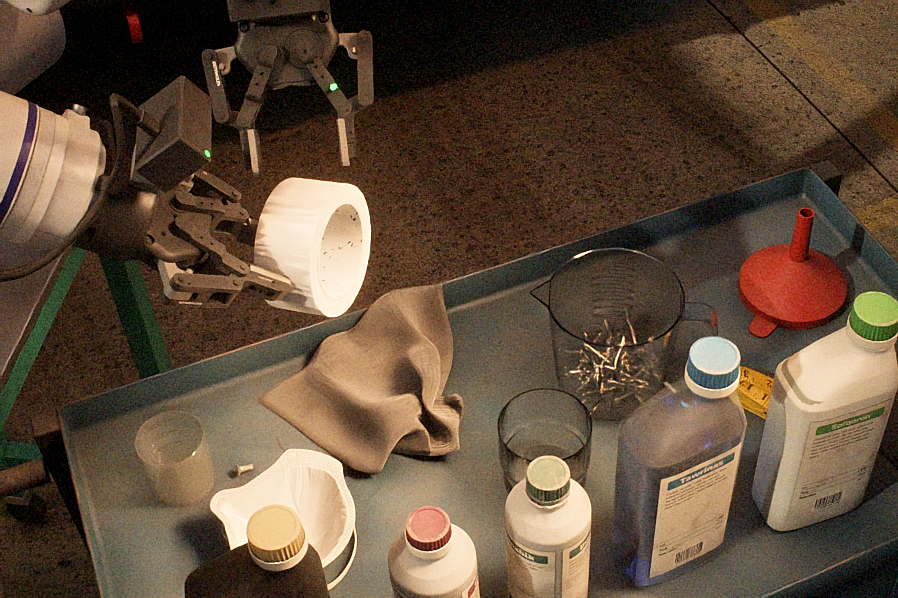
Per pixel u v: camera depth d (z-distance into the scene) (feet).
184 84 2.883
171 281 2.974
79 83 10.384
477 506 3.814
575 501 3.197
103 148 2.956
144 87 10.278
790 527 3.661
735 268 4.459
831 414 3.299
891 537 3.642
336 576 3.667
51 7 3.140
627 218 8.845
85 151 2.871
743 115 9.591
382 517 3.805
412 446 3.927
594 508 3.785
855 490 3.623
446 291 4.326
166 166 2.824
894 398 3.684
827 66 9.990
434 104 9.878
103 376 8.073
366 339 4.250
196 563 3.720
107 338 8.307
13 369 4.523
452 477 3.895
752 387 3.990
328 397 4.073
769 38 10.294
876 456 3.581
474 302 4.404
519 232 8.803
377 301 4.229
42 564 7.080
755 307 4.272
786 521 3.637
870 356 3.244
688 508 3.344
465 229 8.854
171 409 4.144
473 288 4.367
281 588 2.918
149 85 10.293
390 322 4.212
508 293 4.430
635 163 9.255
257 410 4.123
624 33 10.431
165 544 3.772
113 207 2.922
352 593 3.624
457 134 9.599
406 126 9.702
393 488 3.878
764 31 10.368
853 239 4.466
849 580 3.541
